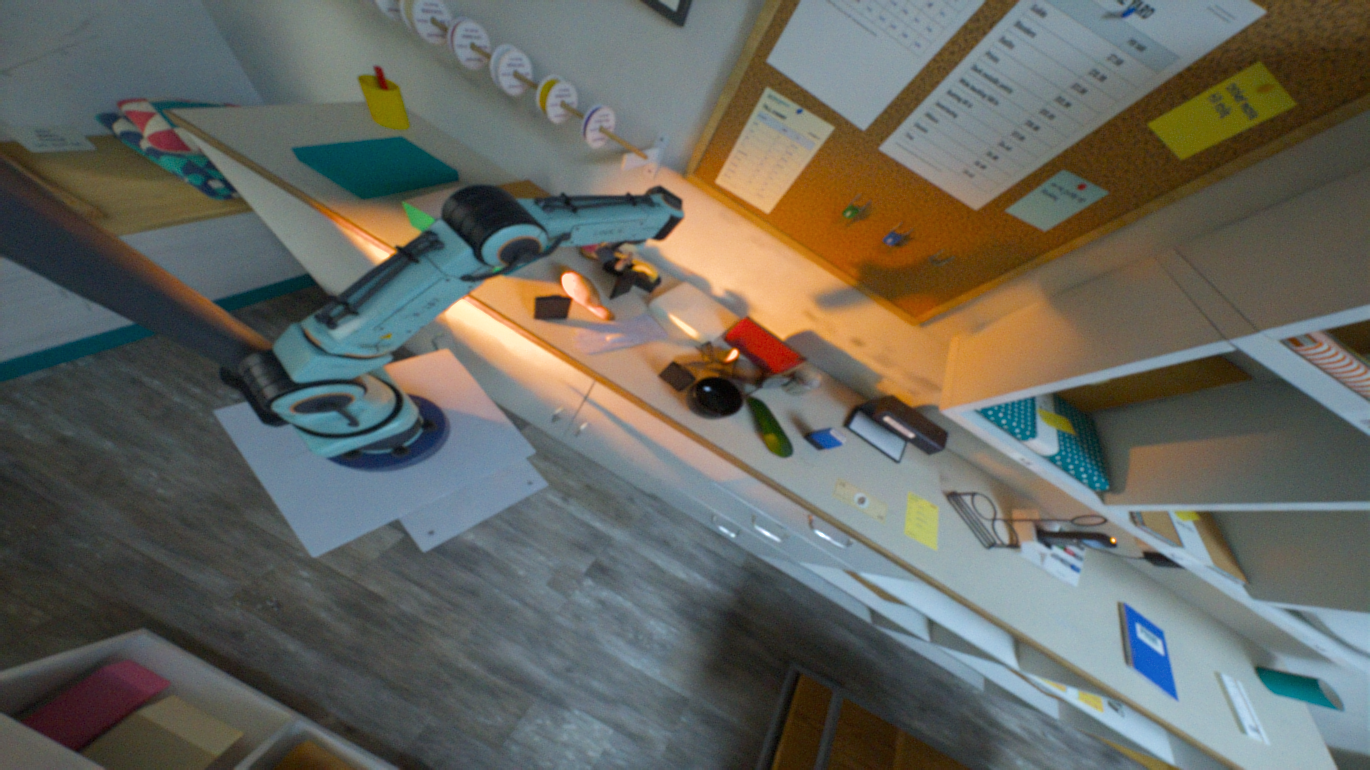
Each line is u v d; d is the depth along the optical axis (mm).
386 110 854
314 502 519
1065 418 646
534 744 1012
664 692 1180
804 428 860
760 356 878
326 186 734
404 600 1073
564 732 1046
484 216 271
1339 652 609
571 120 771
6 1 826
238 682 832
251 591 973
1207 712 843
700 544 1484
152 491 1005
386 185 760
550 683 1092
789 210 696
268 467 522
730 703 1230
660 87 641
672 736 1129
